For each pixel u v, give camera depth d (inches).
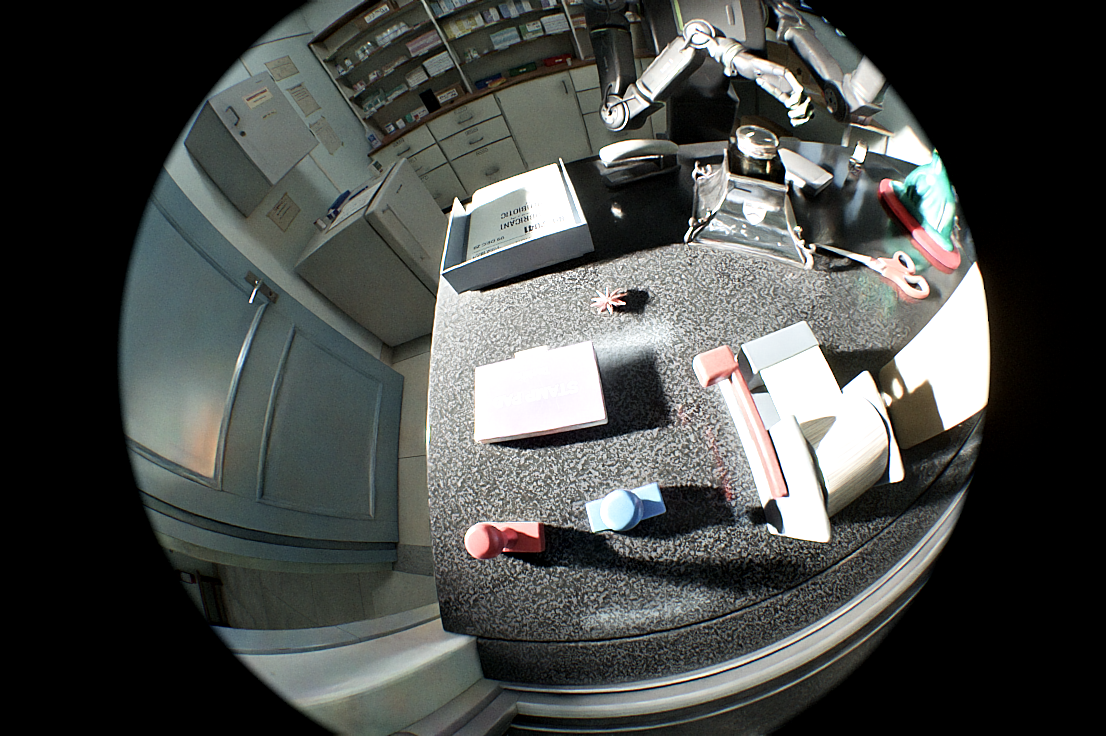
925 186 4.81
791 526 4.76
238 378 24.12
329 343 43.24
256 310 28.63
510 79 58.78
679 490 7.64
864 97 4.97
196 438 15.64
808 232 9.95
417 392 60.29
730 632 4.98
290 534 25.09
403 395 61.14
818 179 10.63
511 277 13.26
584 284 11.95
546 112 65.05
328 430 39.12
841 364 7.32
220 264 21.27
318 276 43.61
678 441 8.30
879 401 3.91
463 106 59.46
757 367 6.35
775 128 49.24
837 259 8.91
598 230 13.24
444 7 35.28
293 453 31.04
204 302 19.05
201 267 18.05
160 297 11.21
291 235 40.09
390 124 65.59
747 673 3.53
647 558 6.99
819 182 10.52
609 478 8.41
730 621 5.19
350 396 46.03
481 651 6.48
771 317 8.99
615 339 10.45
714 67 15.57
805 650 3.06
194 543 9.80
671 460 8.11
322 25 24.89
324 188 48.83
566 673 5.61
